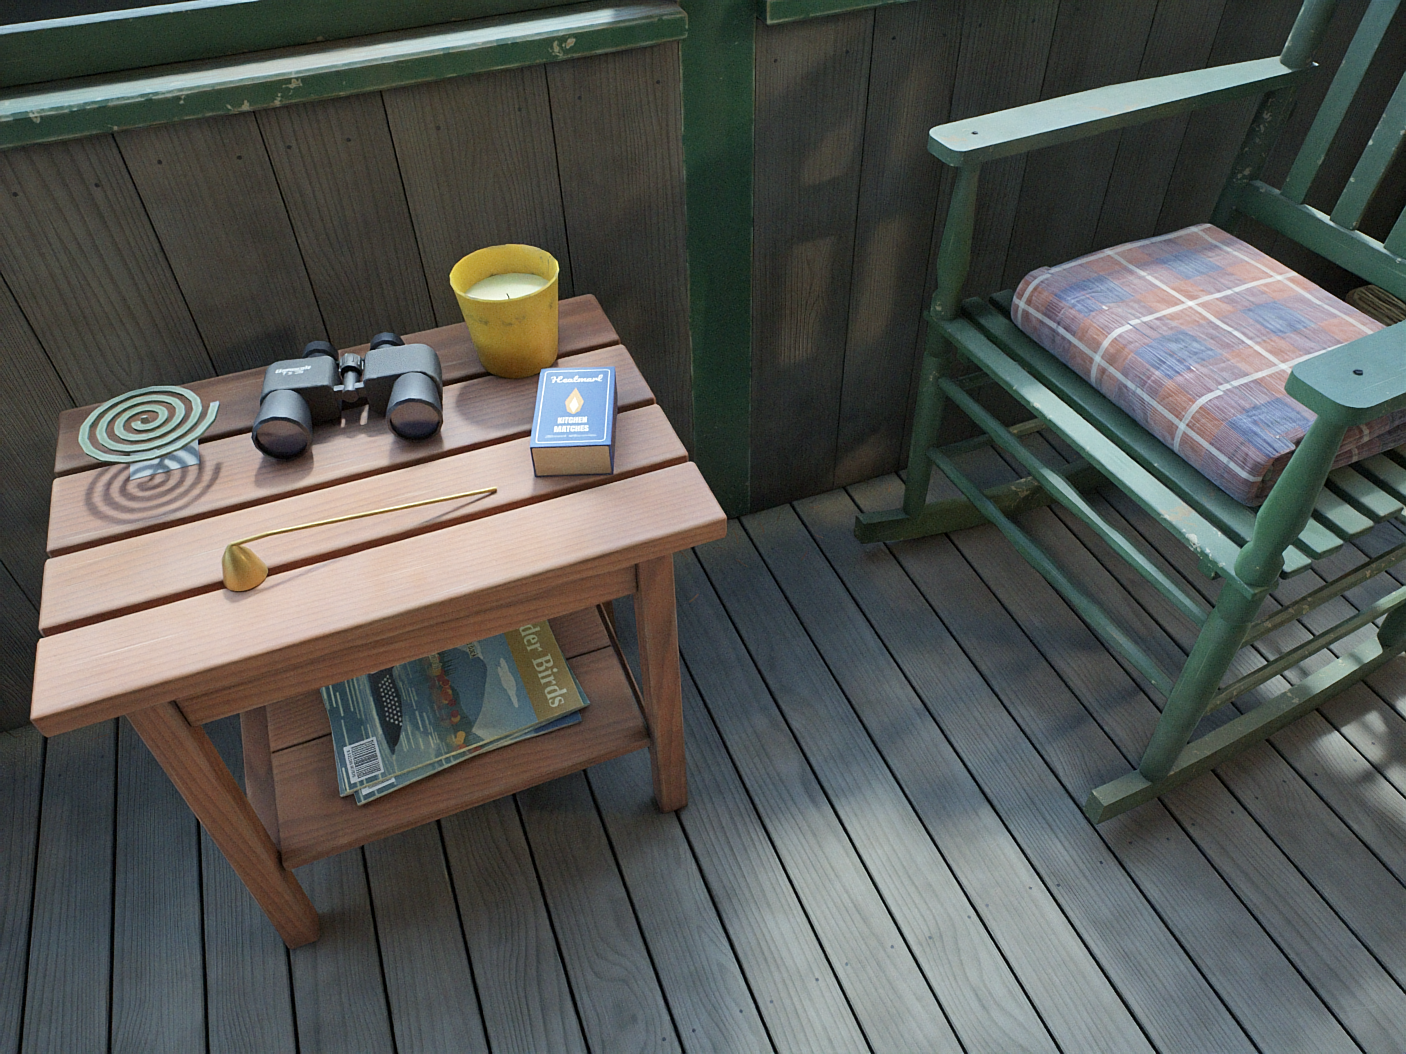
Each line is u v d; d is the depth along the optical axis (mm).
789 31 1154
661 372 1400
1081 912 1177
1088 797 1196
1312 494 888
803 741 1347
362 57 993
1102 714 1367
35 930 1193
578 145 1149
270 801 1142
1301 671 1410
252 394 1047
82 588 861
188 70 978
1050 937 1157
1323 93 1515
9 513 1187
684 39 1116
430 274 1184
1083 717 1364
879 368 1547
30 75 953
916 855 1230
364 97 1036
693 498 921
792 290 1391
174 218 1045
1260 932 1157
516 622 964
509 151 1125
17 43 934
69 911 1208
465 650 1245
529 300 990
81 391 1125
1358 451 1068
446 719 1174
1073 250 1536
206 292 1105
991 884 1203
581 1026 1120
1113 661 1429
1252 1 1361
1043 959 1140
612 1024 1102
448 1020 1109
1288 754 1318
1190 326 1126
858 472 1684
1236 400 1038
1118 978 1124
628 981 1133
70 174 986
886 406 1607
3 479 1158
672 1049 1082
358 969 1150
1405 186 1721
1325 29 1220
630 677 1253
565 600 969
